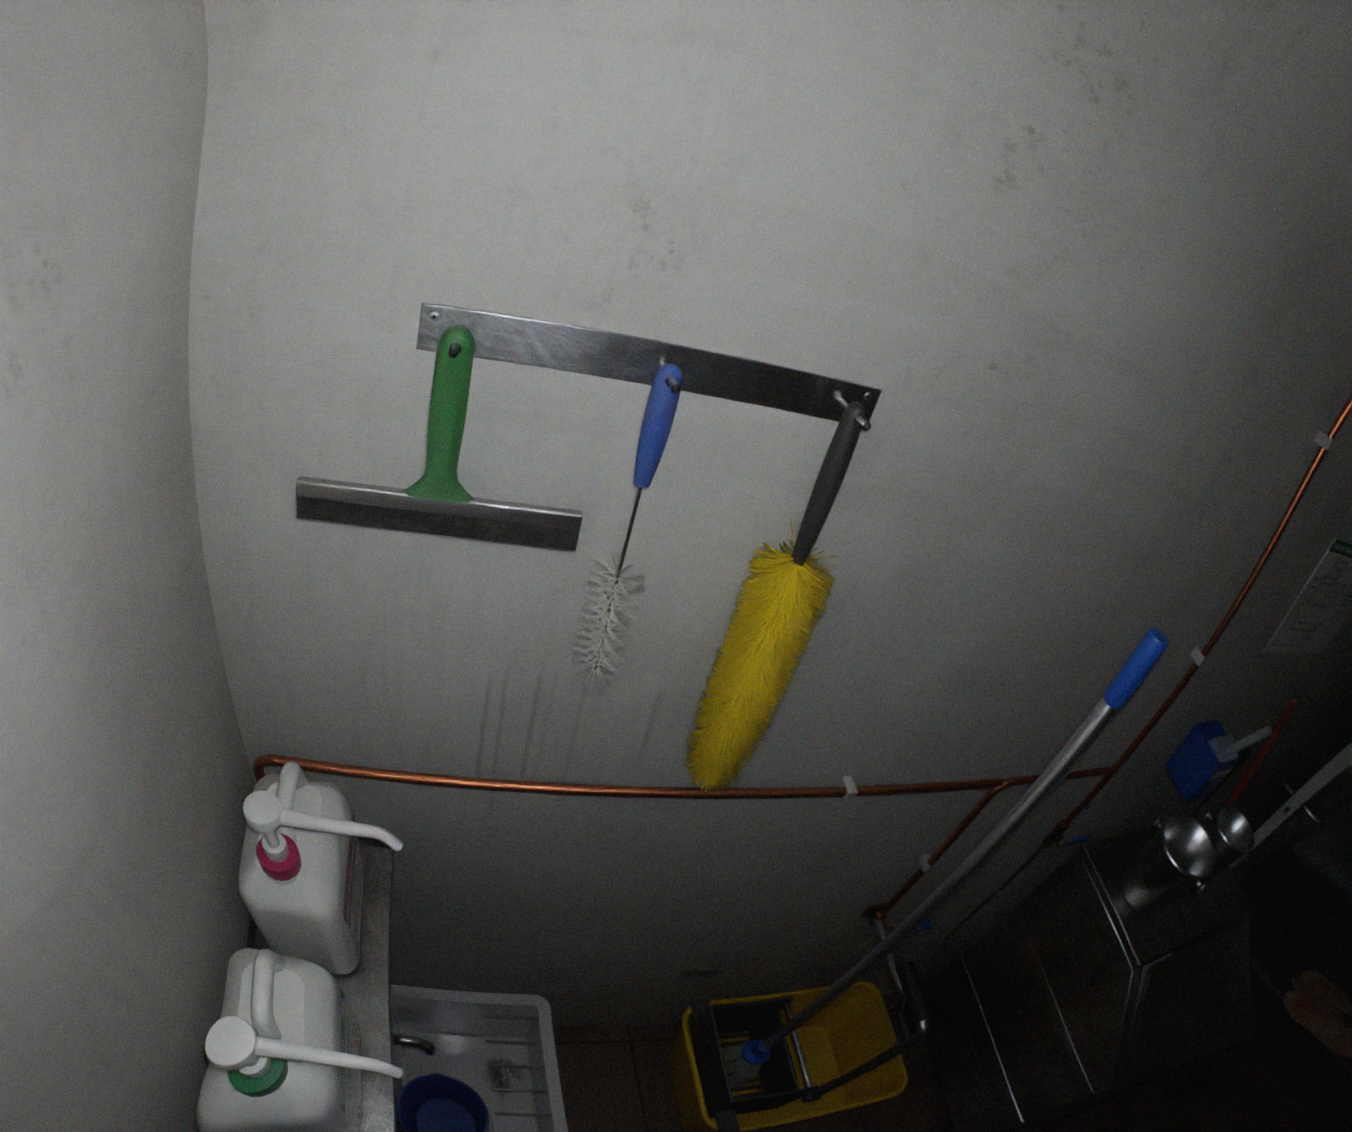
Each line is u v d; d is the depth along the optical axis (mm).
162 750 510
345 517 580
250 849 647
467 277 528
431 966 1248
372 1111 599
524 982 1343
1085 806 1244
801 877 1205
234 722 750
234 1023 390
